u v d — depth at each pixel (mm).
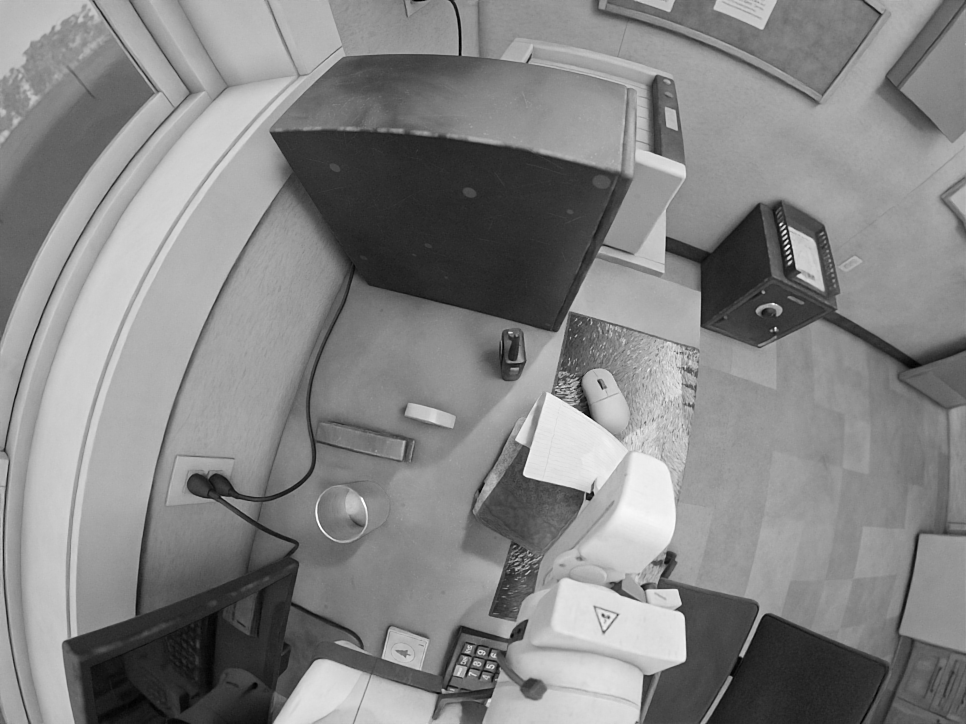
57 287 191
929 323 939
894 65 295
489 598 445
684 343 565
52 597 113
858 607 916
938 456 1123
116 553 186
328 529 395
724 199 1068
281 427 515
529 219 310
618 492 218
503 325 572
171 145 272
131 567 203
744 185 965
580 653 148
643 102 522
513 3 638
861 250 902
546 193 270
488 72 265
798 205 913
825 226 920
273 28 229
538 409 484
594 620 152
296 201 407
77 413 173
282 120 251
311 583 443
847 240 908
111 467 192
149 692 98
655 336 568
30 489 144
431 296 557
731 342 1354
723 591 1037
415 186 302
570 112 245
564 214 289
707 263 1396
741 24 469
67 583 125
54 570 123
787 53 471
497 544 471
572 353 558
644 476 224
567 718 113
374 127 239
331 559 457
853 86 434
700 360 1328
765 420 1247
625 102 255
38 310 173
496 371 549
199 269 271
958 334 834
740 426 1242
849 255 963
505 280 439
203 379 326
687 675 591
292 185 386
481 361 554
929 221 575
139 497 226
